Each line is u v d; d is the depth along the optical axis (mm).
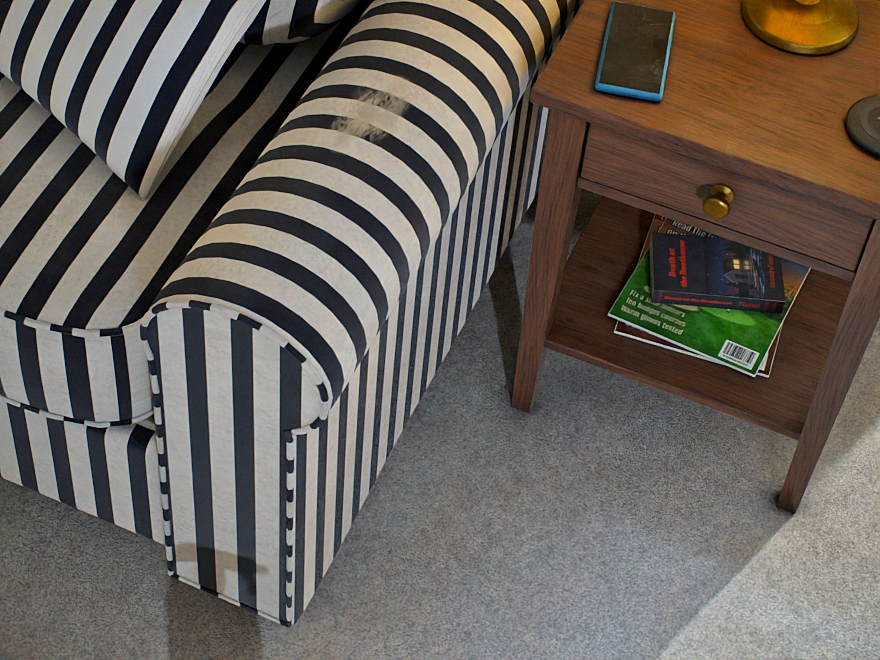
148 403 1950
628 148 1966
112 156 1930
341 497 2051
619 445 2353
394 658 2119
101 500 2084
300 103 1908
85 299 1857
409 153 1831
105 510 2097
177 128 1927
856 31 2020
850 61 1996
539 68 2258
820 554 2261
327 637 2132
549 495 2292
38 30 1929
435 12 1962
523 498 2286
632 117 1909
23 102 2018
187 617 2136
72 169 1961
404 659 2119
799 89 1959
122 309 1859
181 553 2021
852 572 2247
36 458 2076
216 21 1885
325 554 2074
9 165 1956
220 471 1863
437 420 2359
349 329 1714
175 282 1712
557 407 2387
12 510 2218
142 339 1742
